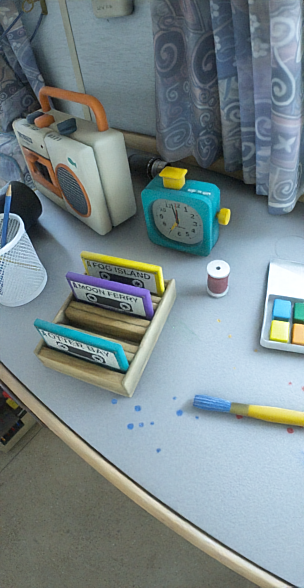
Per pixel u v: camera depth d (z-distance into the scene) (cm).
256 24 30.6
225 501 28.1
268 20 30.2
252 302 42.1
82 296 40.6
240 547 25.2
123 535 89.7
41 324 34.6
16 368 39.5
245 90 39.5
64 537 89.9
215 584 77.3
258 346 38.2
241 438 31.9
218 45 37.1
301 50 30.7
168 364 38.1
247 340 38.8
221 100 43.7
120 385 33.9
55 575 81.7
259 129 40.9
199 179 60.2
